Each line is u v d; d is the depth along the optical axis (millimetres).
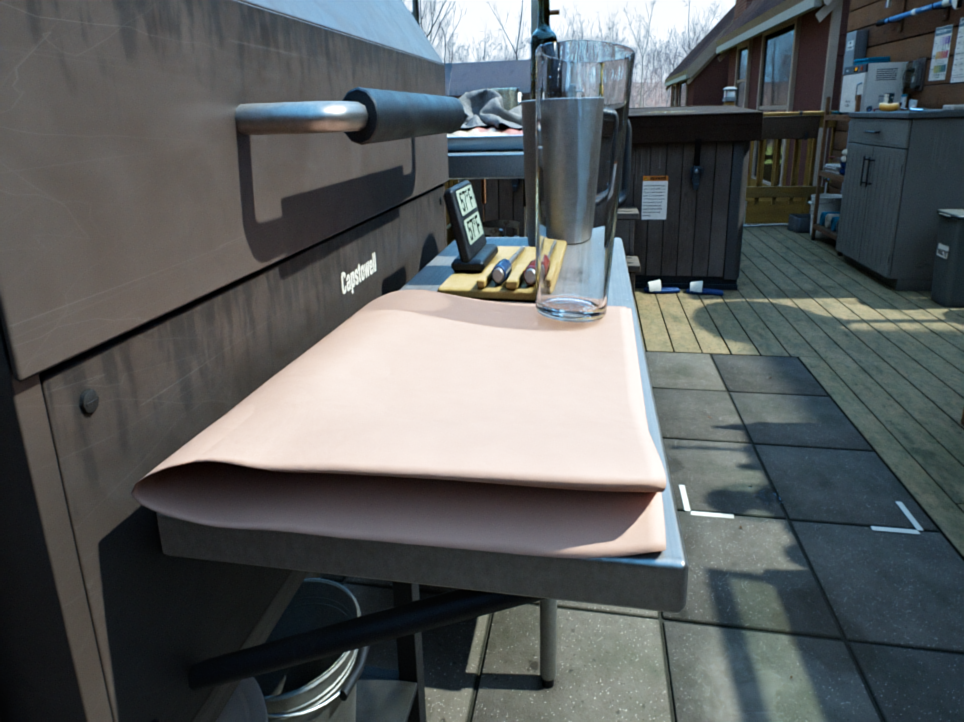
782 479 1956
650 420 318
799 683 1264
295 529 239
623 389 350
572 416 300
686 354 2974
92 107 241
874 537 1682
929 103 4204
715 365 2851
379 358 362
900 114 3713
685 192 3885
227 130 330
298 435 256
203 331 322
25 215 213
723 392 2563
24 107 212
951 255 3472
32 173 216
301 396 294
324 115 331
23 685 253
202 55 307
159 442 290
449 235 4405
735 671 1295
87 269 240
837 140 5784
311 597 947
